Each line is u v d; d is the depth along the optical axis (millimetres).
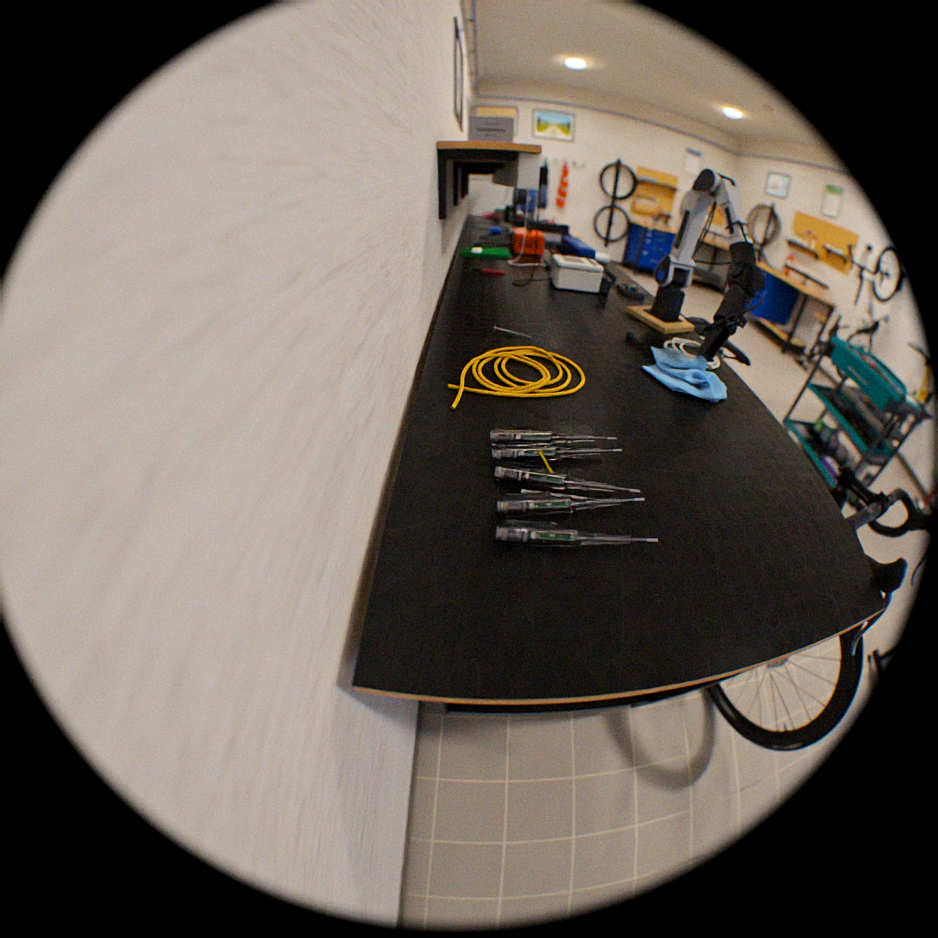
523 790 695
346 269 260
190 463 113
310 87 134
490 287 977
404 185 416
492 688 246
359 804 276
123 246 65
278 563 183
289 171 147
